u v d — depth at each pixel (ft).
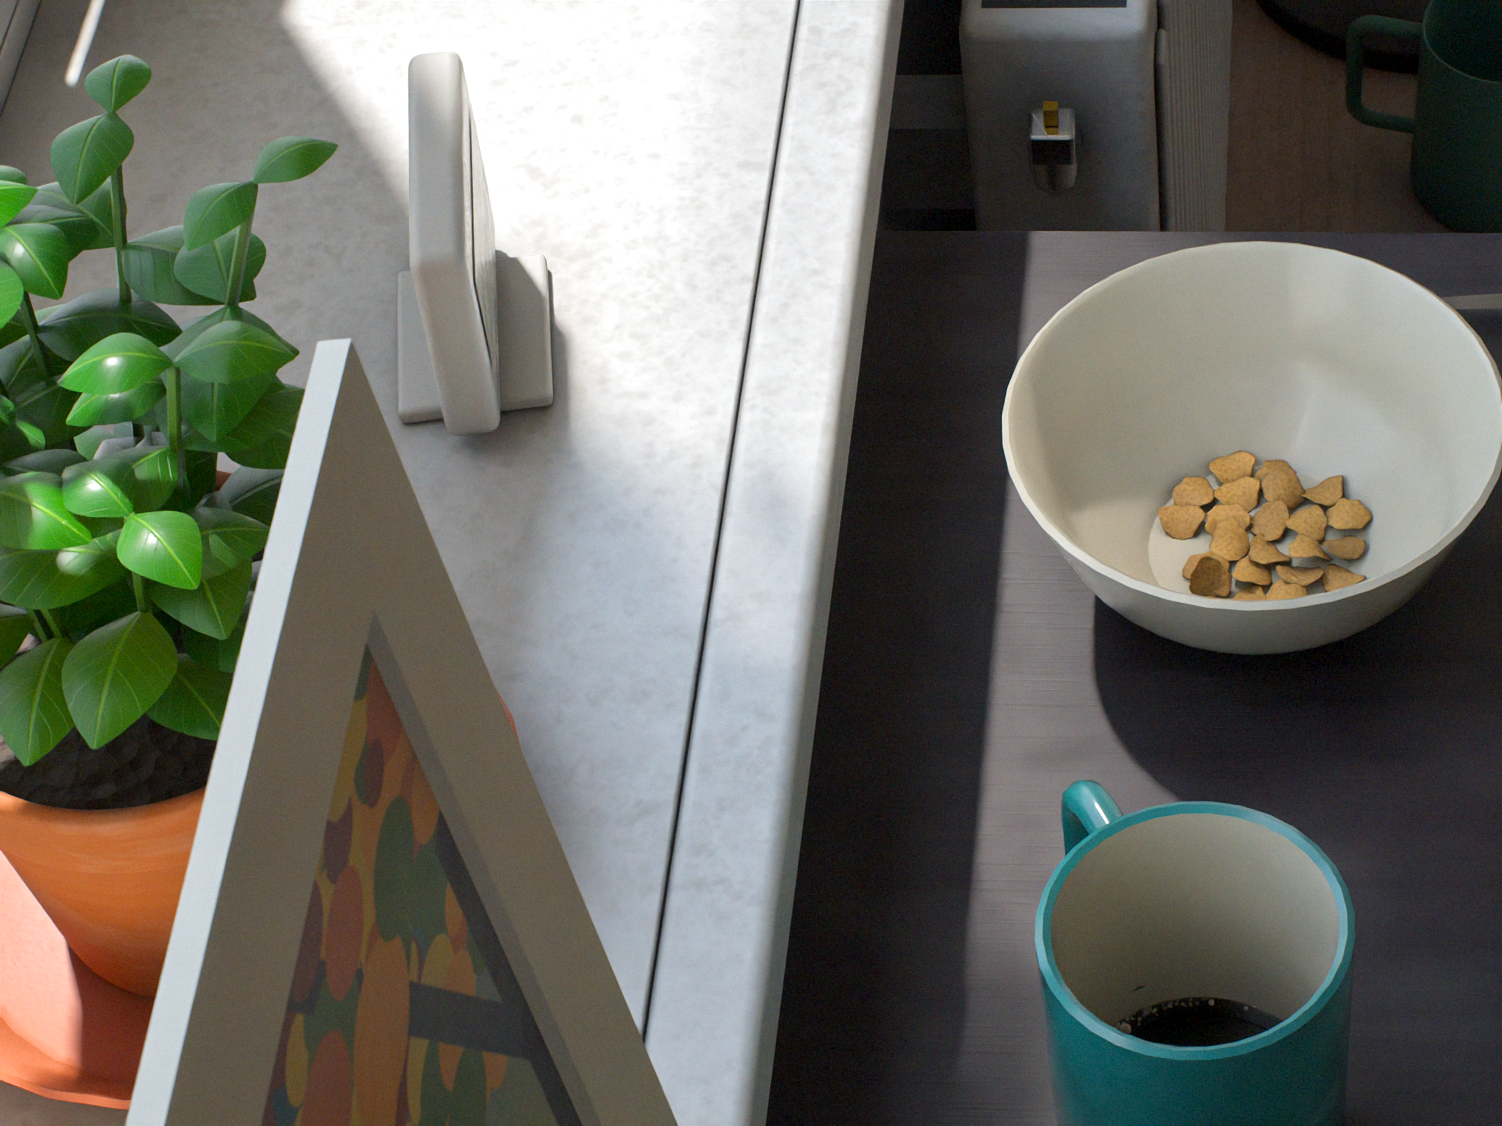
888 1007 3.700
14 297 2.985
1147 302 4.032
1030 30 4.658
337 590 2.186
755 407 3.765
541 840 2.520
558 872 2.551
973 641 3.988
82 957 3.357
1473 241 4.295
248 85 4.156
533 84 4.109
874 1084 3.644
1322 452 4.054
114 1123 3.288
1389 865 3.749
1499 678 3.886
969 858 3.807
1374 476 4.014
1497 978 3.649
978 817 3.839
